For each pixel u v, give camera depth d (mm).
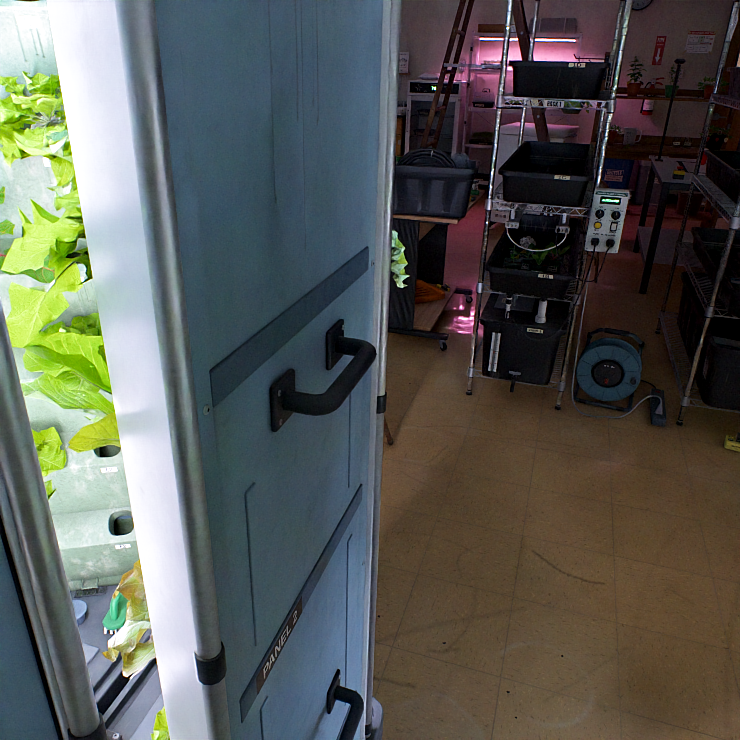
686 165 5004
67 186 418
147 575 477
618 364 3066
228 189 387
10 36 892
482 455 2717
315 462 624
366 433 783
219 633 438
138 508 447
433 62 8158
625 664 1782
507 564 2128
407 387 3270
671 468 2662
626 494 2492
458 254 5574
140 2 268
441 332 3949
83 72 312
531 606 1965
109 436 463
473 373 3153
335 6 498
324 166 527
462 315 4225
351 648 902
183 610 434
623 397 3100
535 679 1731
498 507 2401
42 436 1161
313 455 615
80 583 1361
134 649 590
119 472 1219
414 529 2276
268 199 440
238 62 375
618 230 2613
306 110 476
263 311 460
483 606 1960
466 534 2259
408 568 2100
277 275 473
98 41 291
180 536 397
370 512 857
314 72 480
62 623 346
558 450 2767
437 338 3669
